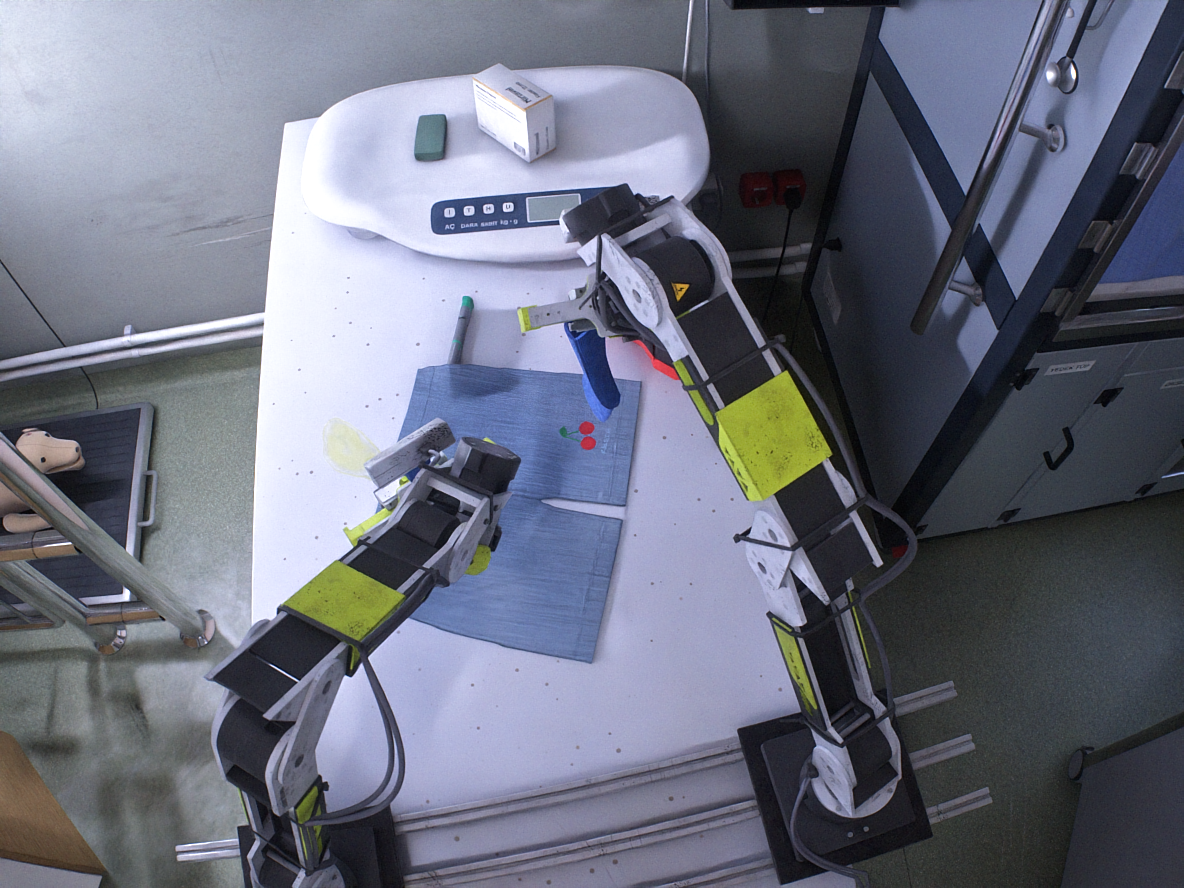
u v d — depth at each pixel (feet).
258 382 7.486
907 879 5.461
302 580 3.697
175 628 6.419
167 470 7.085
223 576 6.628
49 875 4.632
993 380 4.297
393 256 4.544
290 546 3.773
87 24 4.373
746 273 7.153
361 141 4.699
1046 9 2.846
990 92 3.829
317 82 5.132
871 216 5.601
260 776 2.014
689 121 4.655
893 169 5.127
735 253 6.960
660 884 3.090
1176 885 3.774
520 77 4.478
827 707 2.790
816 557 2.226
